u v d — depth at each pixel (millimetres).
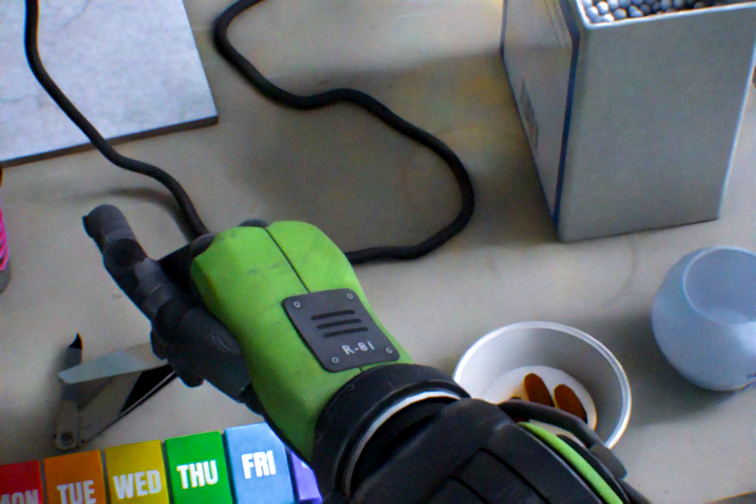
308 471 848
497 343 900
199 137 995
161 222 962
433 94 1013
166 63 1015
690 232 960
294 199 971
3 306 931
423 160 986
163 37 1026
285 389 734
